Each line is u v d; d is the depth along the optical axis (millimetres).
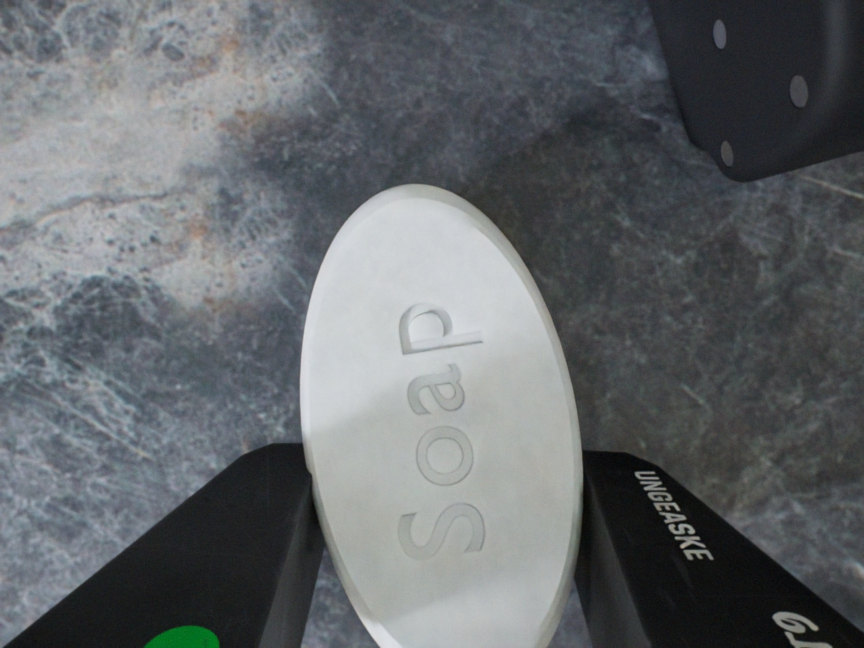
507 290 137
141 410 164
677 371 164
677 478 162
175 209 167
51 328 165
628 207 167
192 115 169
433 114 169
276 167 168
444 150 168
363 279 136
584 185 167
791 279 165
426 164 168
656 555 117
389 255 136
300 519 126
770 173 141
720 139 150
